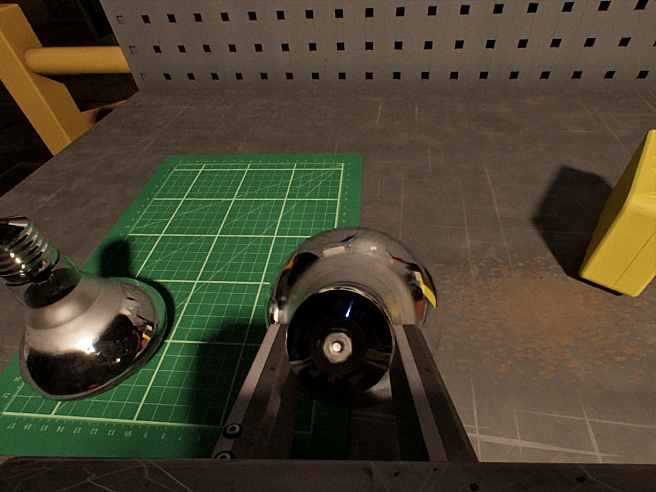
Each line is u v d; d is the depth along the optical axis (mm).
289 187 351
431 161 375
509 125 419
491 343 226
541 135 399
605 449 182
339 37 472
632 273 222
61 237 323
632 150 368
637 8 422
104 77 3131
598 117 420
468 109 454
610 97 455
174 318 249
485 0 422
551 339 225
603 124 409
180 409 205
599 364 213
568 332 229
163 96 540
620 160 357
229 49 504
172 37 503
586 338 225
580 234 289
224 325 243
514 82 479
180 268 283
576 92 470
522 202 321
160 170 387
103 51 655
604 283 237
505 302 246
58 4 4775
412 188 344
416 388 80
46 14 4624
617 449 181
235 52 505
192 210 334
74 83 3068
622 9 409
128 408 207
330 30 468
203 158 399
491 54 460
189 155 406
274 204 334
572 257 272
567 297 246
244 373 218
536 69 465
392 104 476
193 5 471
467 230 299
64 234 326
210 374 219
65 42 4017
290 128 445
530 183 339
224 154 410
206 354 228
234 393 210
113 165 406
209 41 500
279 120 462
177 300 260
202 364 224
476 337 230
